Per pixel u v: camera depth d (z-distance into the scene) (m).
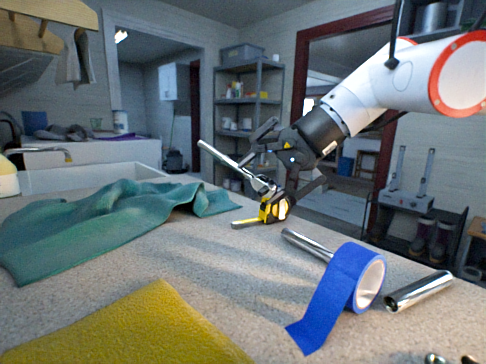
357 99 0.348
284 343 0.256
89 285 0.331
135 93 6.367
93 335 0.245
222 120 3.468
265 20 3.188
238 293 0.327
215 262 0.395
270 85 3.274
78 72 0.911
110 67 2.575
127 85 6.203
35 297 0.306
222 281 0.349
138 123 6.564
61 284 0.331
